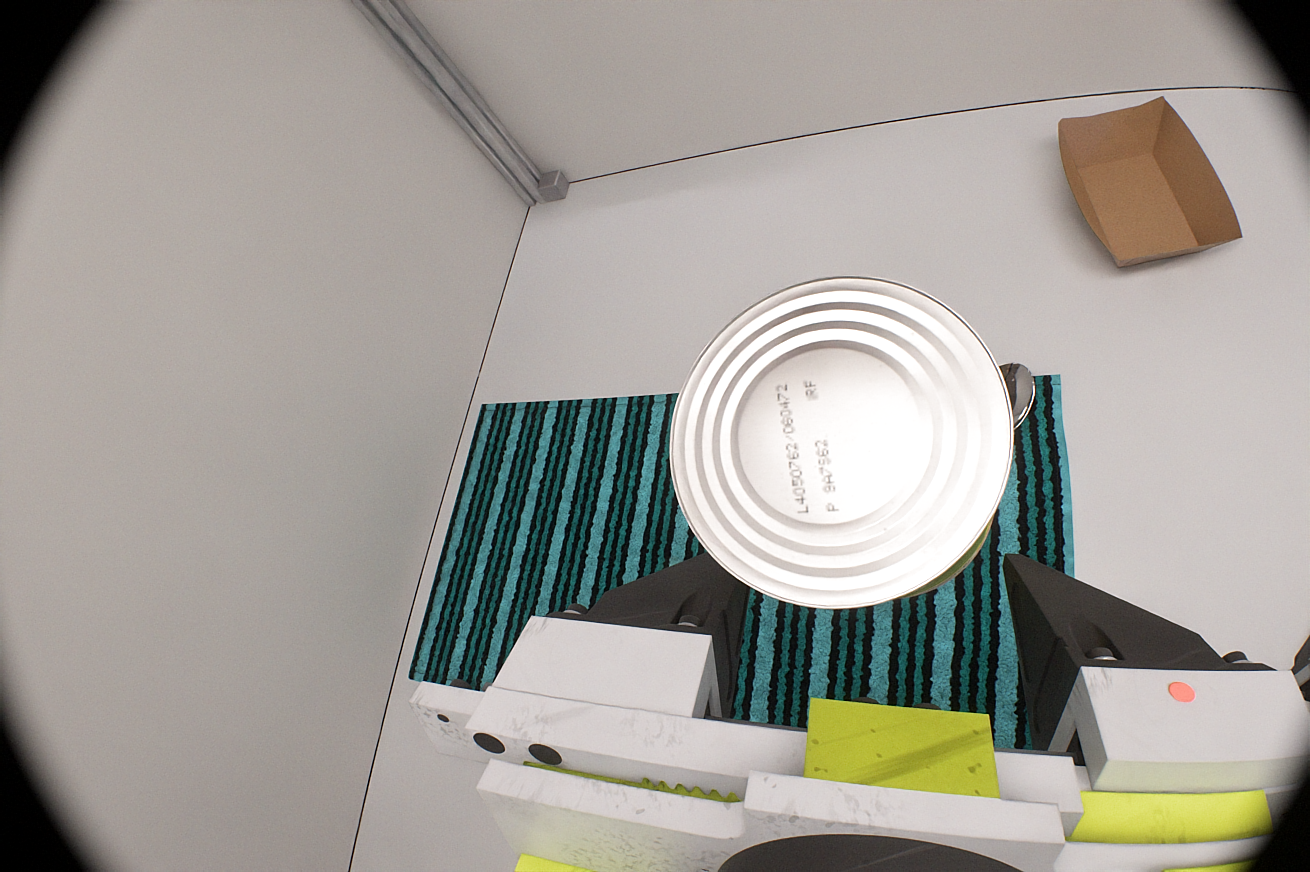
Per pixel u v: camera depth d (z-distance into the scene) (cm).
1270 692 9.6
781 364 14.6
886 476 13.0
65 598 36.9
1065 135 52.4
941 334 13.2
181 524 44.7
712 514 14.6
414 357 66.2
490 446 69.5
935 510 12.5
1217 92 50.7
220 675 47.0
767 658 49.0
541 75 66.4
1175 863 7.7
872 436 13.3
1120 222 50.6
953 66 57.0
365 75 58.9
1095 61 52.7
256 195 49.6
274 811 50.4
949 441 12.7
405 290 64.9
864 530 13.1
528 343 73.8
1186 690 10.1
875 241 59.9
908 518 12.7
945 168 59.8
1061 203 53.5
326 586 56.5
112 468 40.1
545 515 62.9
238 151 47.8
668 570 16.9
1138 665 11.1
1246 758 8.7
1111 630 12.5
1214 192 45.2
